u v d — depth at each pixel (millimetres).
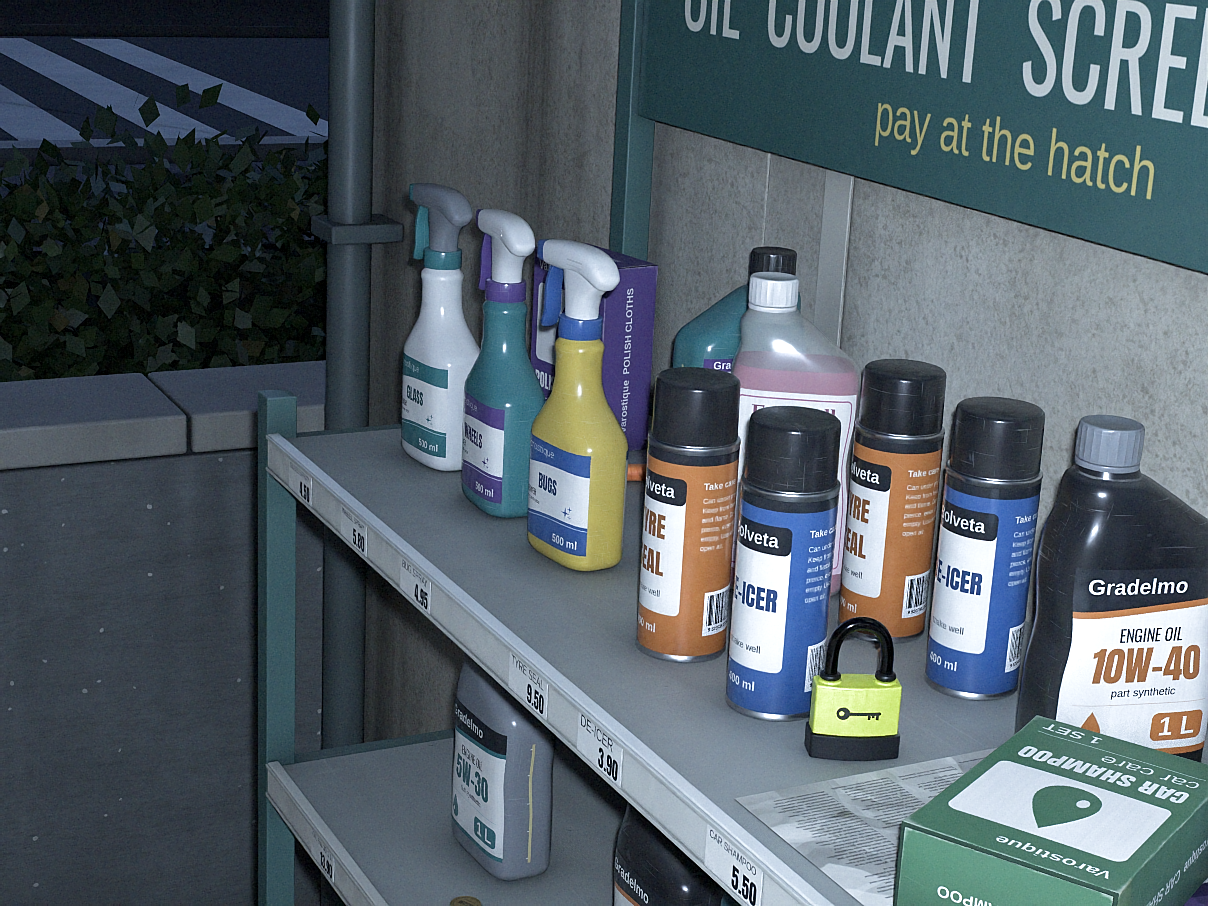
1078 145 1378
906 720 1312
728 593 1399
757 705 1300
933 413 1403
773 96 1723
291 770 1960
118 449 2849
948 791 1075
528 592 1508
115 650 2940
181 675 3000
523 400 1643
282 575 1914
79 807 2984
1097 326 1433
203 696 3026
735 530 1511
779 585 1274
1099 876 990
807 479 1256
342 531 1691
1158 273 1372
